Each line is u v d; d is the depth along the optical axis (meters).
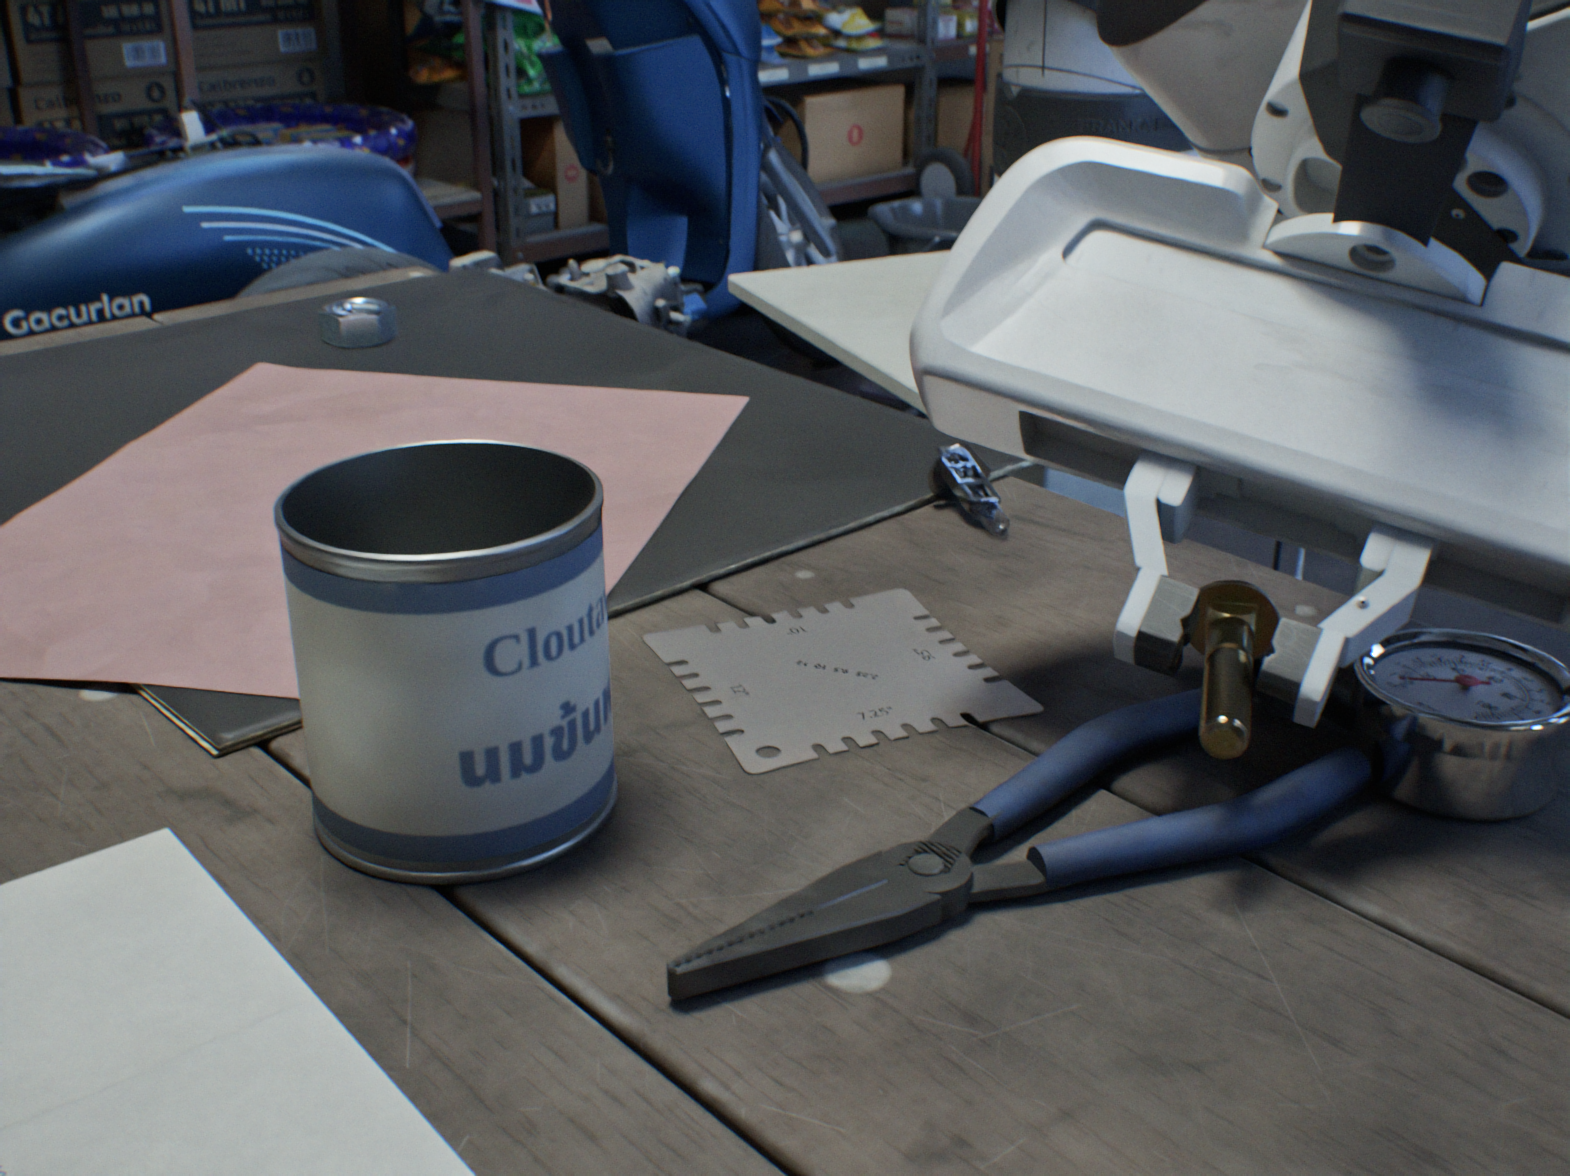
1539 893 0.400
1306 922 0.389
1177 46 0.519
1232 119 0.533
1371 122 0.377
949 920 0.389
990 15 4.718
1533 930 0.387
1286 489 0.402
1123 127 0.989
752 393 0.721
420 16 4.221
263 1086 0.338
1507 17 0.352
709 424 0.683
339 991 0.365
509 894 0.398
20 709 0.477
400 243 2.724
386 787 0.391
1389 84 0.369
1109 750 0.442
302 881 0.402
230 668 0.491
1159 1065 0.345
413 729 0.384
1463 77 0.368
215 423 0.682
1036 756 0.462
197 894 0.396
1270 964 0.375
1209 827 0.405
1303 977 0.371
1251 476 0.404
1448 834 0.422
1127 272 0.432
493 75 3.735
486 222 3.756
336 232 2.657
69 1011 0.358
